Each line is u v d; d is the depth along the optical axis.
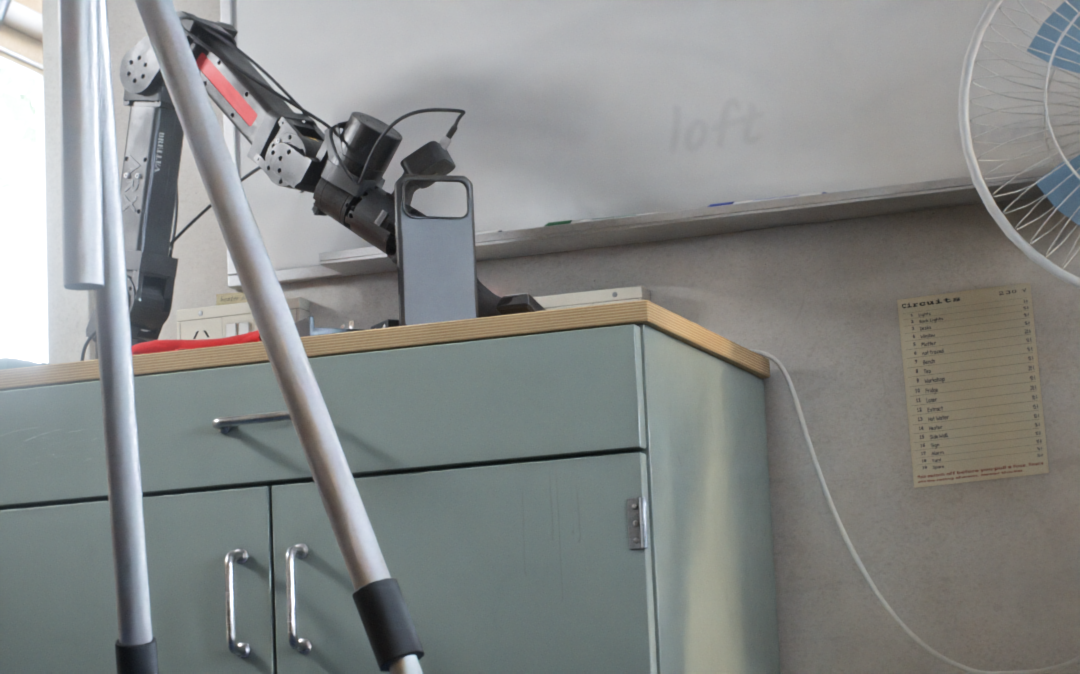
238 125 3.469
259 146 3.444
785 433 3.445
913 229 3.429
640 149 3.543
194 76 1.948
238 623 3.143
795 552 3.421
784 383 3.454
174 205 3.581
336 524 1.843
